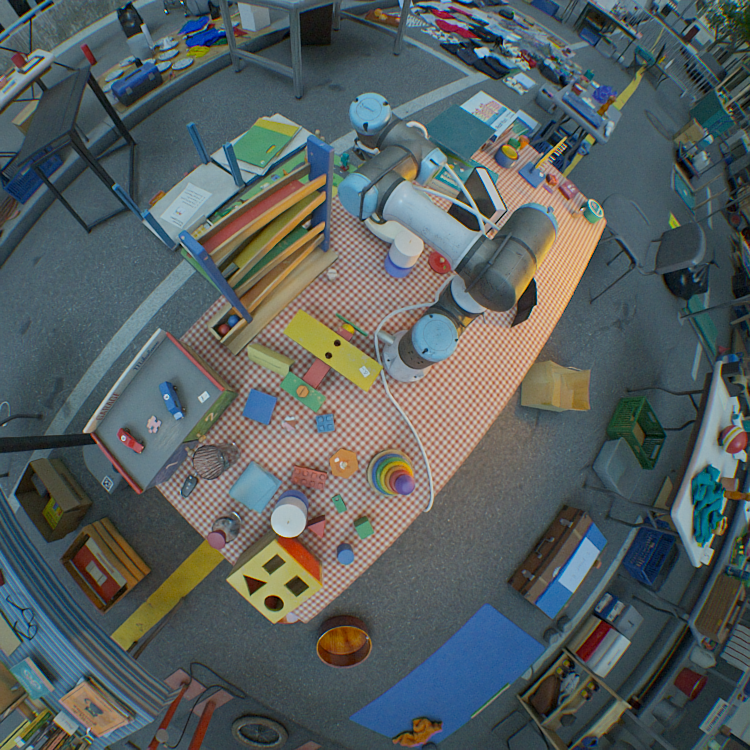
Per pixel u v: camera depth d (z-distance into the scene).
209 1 1.601
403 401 0.704
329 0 1.029
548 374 1.259
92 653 0.617
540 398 1.303
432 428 0.698
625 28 1.568
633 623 1.059
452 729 1.189
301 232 0.607
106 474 1.210
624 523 1.229
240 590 0.529
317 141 0.402
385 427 0.696
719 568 0.665
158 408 0.570
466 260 0.315
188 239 0.375
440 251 0.340
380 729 1.194
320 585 0.535
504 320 0.737
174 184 1.565
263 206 0.447
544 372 1.285
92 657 0.604
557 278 0.761
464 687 1.243
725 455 0.734
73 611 0.693
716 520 0.590
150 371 0.579
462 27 1.976
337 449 0.688
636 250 1.097
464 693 1.236
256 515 0.664
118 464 0.546
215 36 1.579
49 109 0.854
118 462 0.552
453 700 1.229
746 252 1.616
